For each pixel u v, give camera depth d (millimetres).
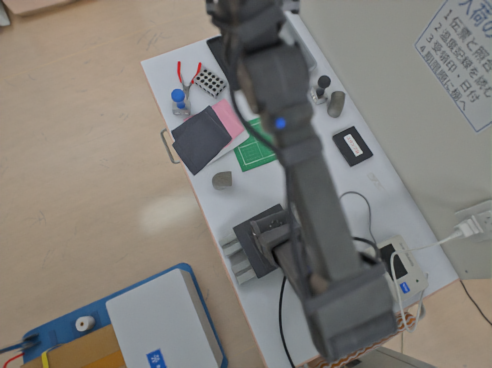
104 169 1696
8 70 1873
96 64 1892
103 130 1764
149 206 1640
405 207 830
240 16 305
